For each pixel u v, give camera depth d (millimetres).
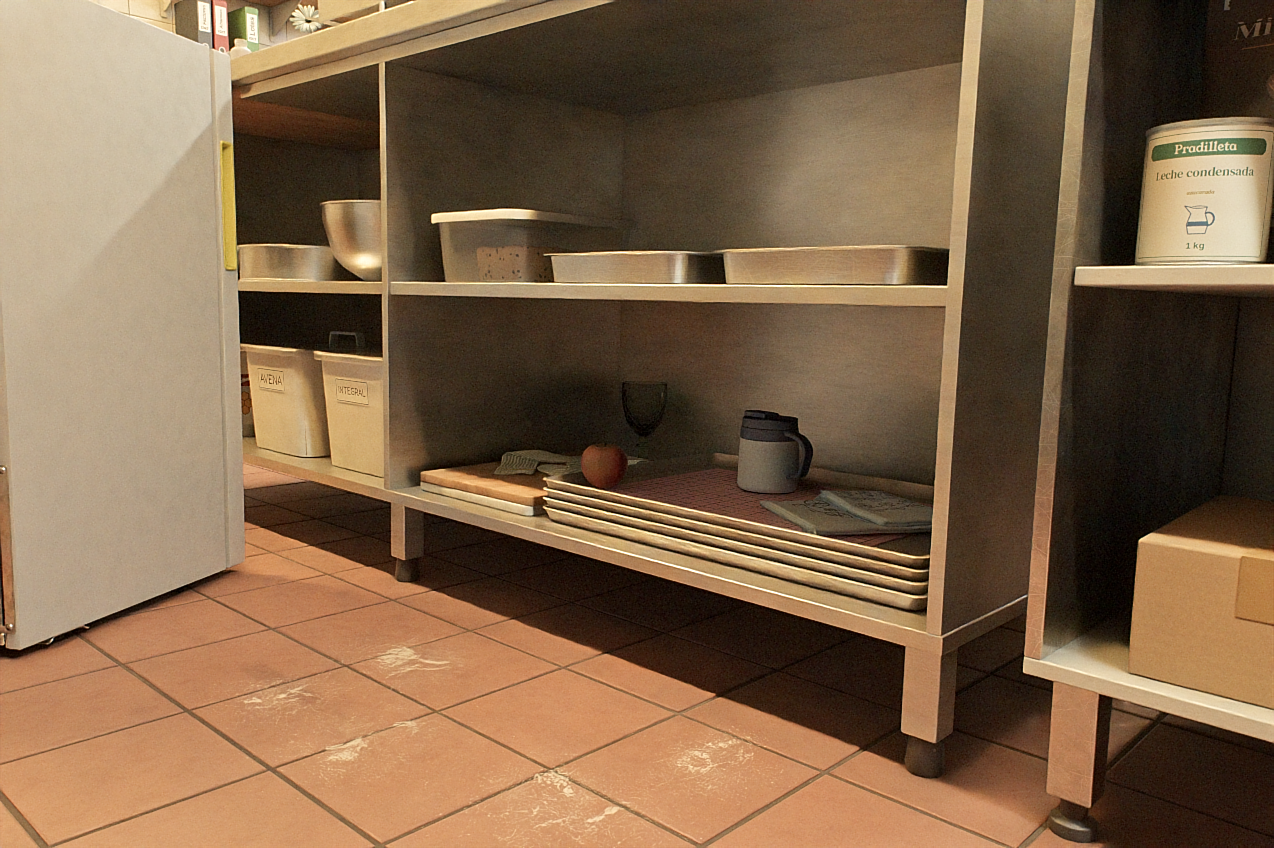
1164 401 1081
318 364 1906
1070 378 873
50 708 1142
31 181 1255
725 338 1801
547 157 1798
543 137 1787
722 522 1204
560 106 1808
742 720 1145
